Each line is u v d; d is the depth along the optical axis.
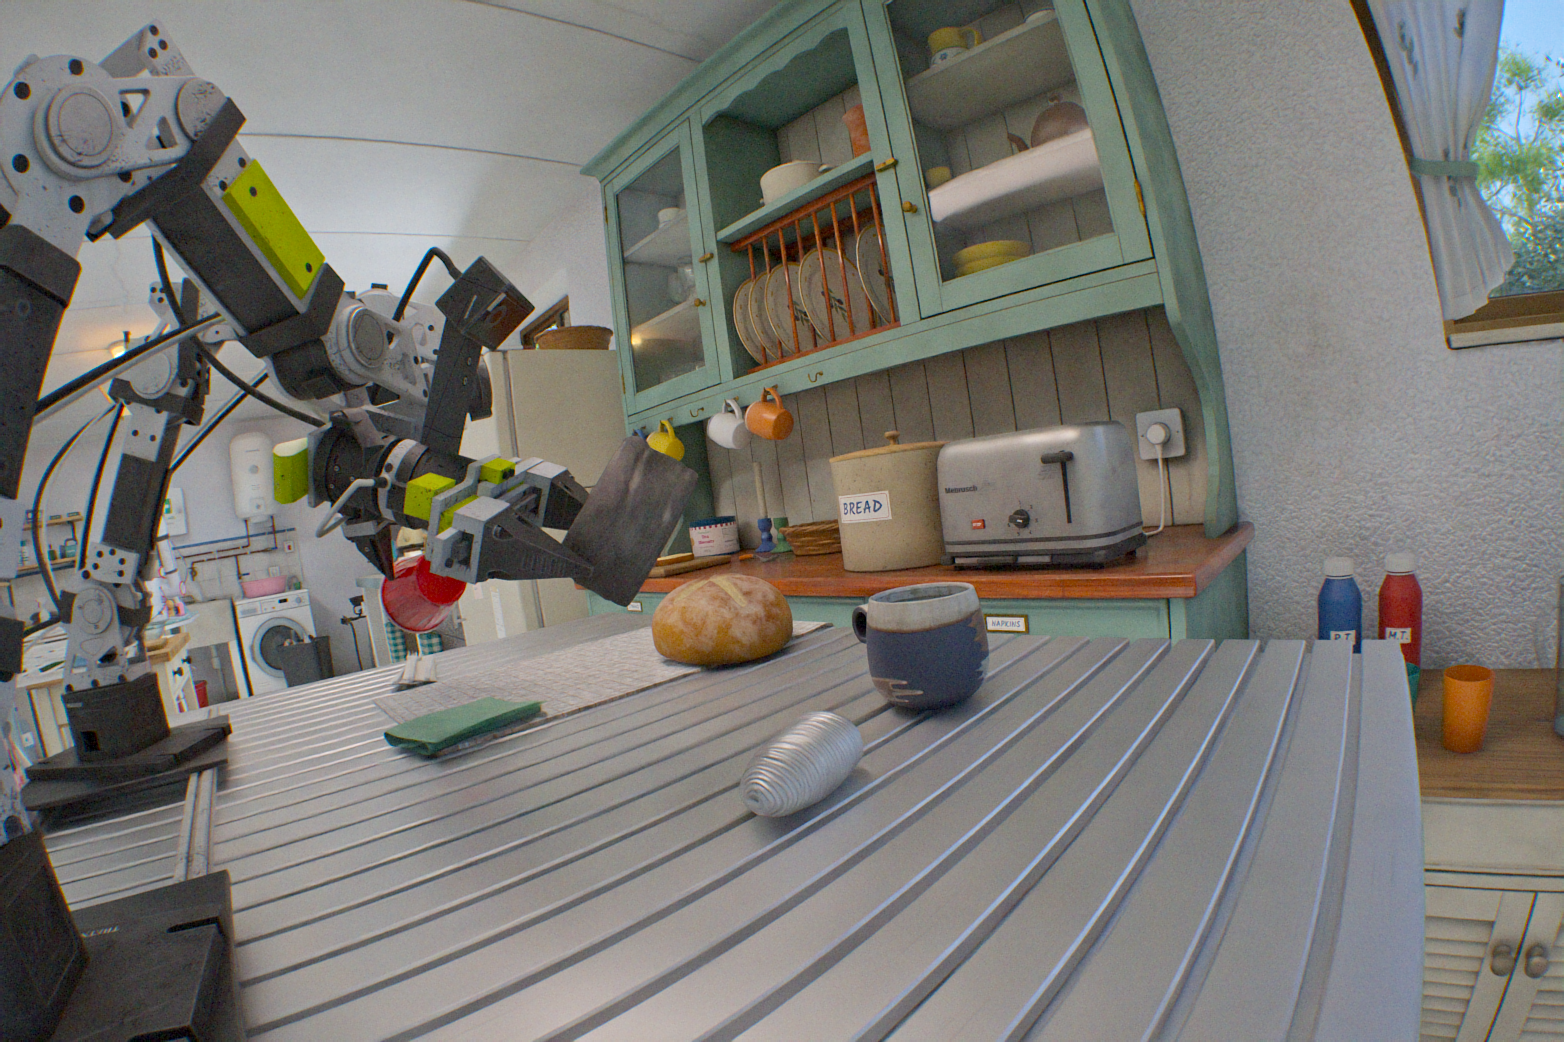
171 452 0.520
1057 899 0.254
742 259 1.590
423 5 1.201
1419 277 0.793
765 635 0.749
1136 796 0.325
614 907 0.294
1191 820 0.288
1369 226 0.834
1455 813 0.563
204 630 4.008
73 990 0.139
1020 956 0.224
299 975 0.228
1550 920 0.455
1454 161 0.703
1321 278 0.915
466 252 2.780
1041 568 0.930
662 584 1.500
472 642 2.179
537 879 0.324
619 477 0.439
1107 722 0.431
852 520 1.158
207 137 0.242
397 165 1.899
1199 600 0.808
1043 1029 0.183
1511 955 0.475
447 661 0.975
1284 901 0.209
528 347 2.169
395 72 1.425
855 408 1.657
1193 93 0.989
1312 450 0.981
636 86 1.804
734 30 1.601
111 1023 0.131
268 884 0.307
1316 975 0.177
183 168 0.233
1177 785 0.325
